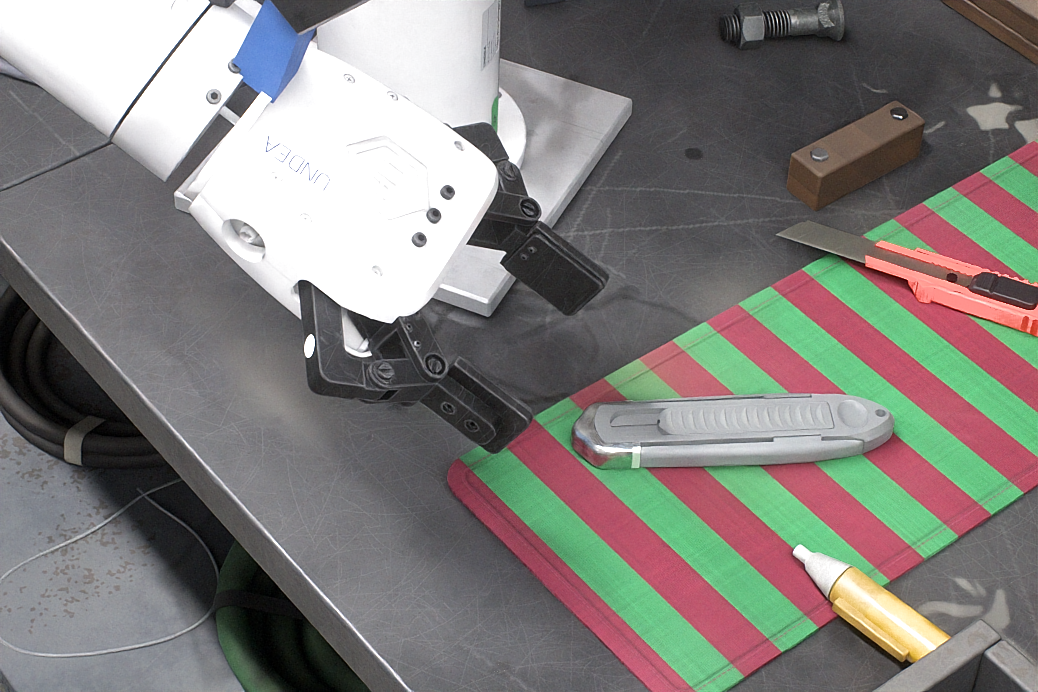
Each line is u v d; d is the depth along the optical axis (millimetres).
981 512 1029
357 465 1042
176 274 1132
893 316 1122
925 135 1231
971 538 1021
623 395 1076
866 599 968
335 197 877
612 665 963
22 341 2027
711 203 1185
